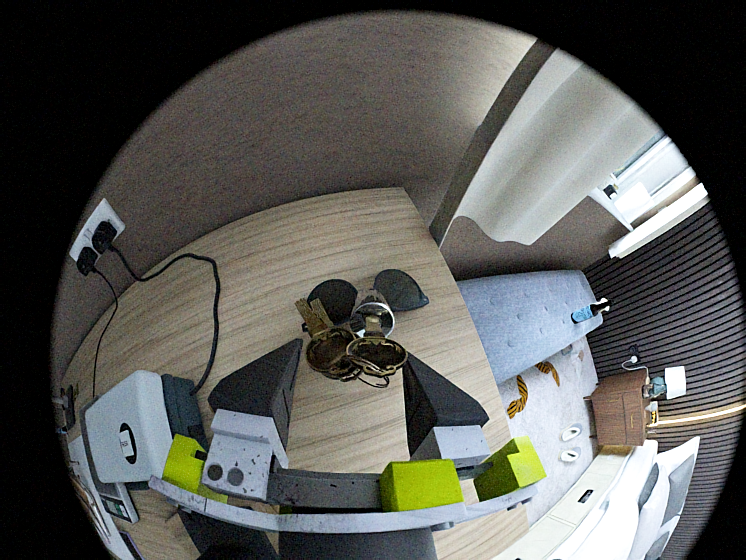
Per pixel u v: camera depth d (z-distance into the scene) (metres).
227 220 0.226
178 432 0.120
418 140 0.215
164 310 0.174
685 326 0.453
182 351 0.177
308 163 0.205
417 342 0.244
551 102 0.077
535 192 0.238
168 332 0.173
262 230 0.229
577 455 1.063
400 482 0.054
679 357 0.543
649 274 0.669
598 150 0.110
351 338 0.122
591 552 0.410
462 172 0.192
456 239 0.551
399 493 0.052
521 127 0.133
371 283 0.246
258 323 0.208
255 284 0.215
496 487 0.077
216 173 0.137
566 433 1.156
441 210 0.265
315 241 0.242
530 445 0.082
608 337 1.202
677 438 0.517
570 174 0.190
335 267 0.240
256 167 0.169
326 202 0.258
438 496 0.053
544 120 0.117
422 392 0.093
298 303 0.146
